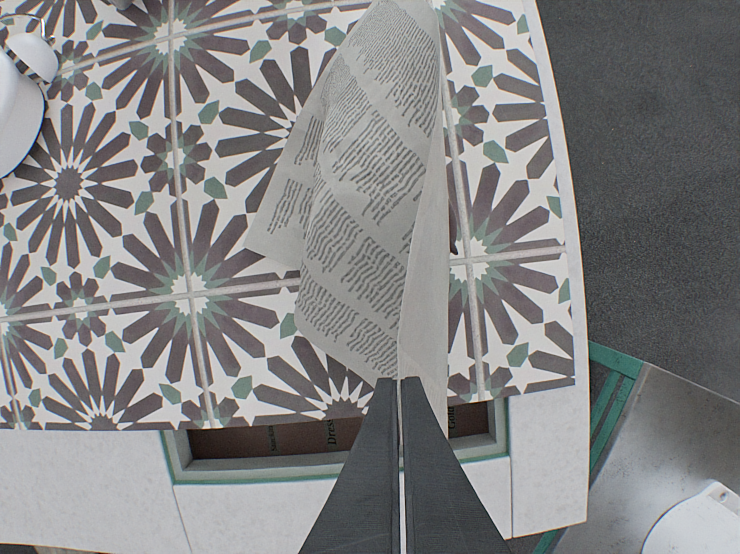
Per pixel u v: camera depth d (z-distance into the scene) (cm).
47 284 31.2
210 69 30.0
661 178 118.8
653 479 42.8
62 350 31.4
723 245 119.2
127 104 30.3
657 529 42.4
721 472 42.5
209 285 30.8
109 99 30.3
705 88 116.5
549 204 29.9
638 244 120.1
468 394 30.8
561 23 117.0
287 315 30.8
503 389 30.7
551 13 116.9
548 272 30.2
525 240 30.1
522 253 30.1
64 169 30.6
